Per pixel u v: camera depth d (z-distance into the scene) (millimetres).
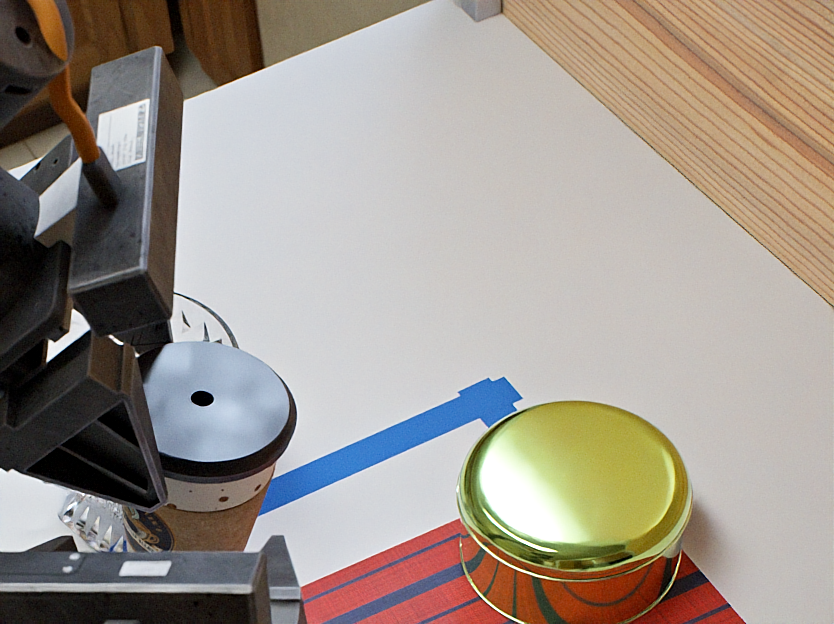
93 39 2670
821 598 952
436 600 994
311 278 1212
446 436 1085
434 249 1210
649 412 1068
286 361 1158
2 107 483
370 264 1211
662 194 1206
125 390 542
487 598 983
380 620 991
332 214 1257
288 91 1371
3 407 563
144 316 512
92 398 543
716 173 1173
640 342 1111
